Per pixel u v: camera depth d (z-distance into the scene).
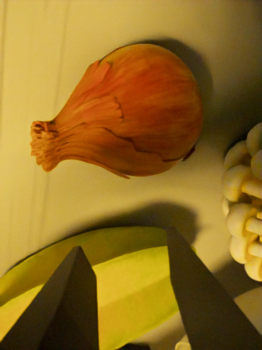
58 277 0.058
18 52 0.125
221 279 0.239
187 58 0.146
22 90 0.133
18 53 0.126
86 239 0.175
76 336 0.054
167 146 0.109
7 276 0.169
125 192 0.174
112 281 0.148
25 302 0.139
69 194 0.165
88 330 0.059
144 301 0.154
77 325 0.055
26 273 0.167
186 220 0.198
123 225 0.186
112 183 0.169
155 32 0.136
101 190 0.169
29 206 0.162
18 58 0.126
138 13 0.130
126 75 0.103
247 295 0.196
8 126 0.139
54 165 0.103
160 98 0.103
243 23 0.144
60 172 0.157
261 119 0.174
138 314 0.151
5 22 0.119
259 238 0.163
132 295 0.155
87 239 0.175
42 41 0.126
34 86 0.134
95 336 0.062
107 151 0.107
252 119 0.173
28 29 0.122
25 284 0.163
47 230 0.173
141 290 0.157
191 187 0.185
